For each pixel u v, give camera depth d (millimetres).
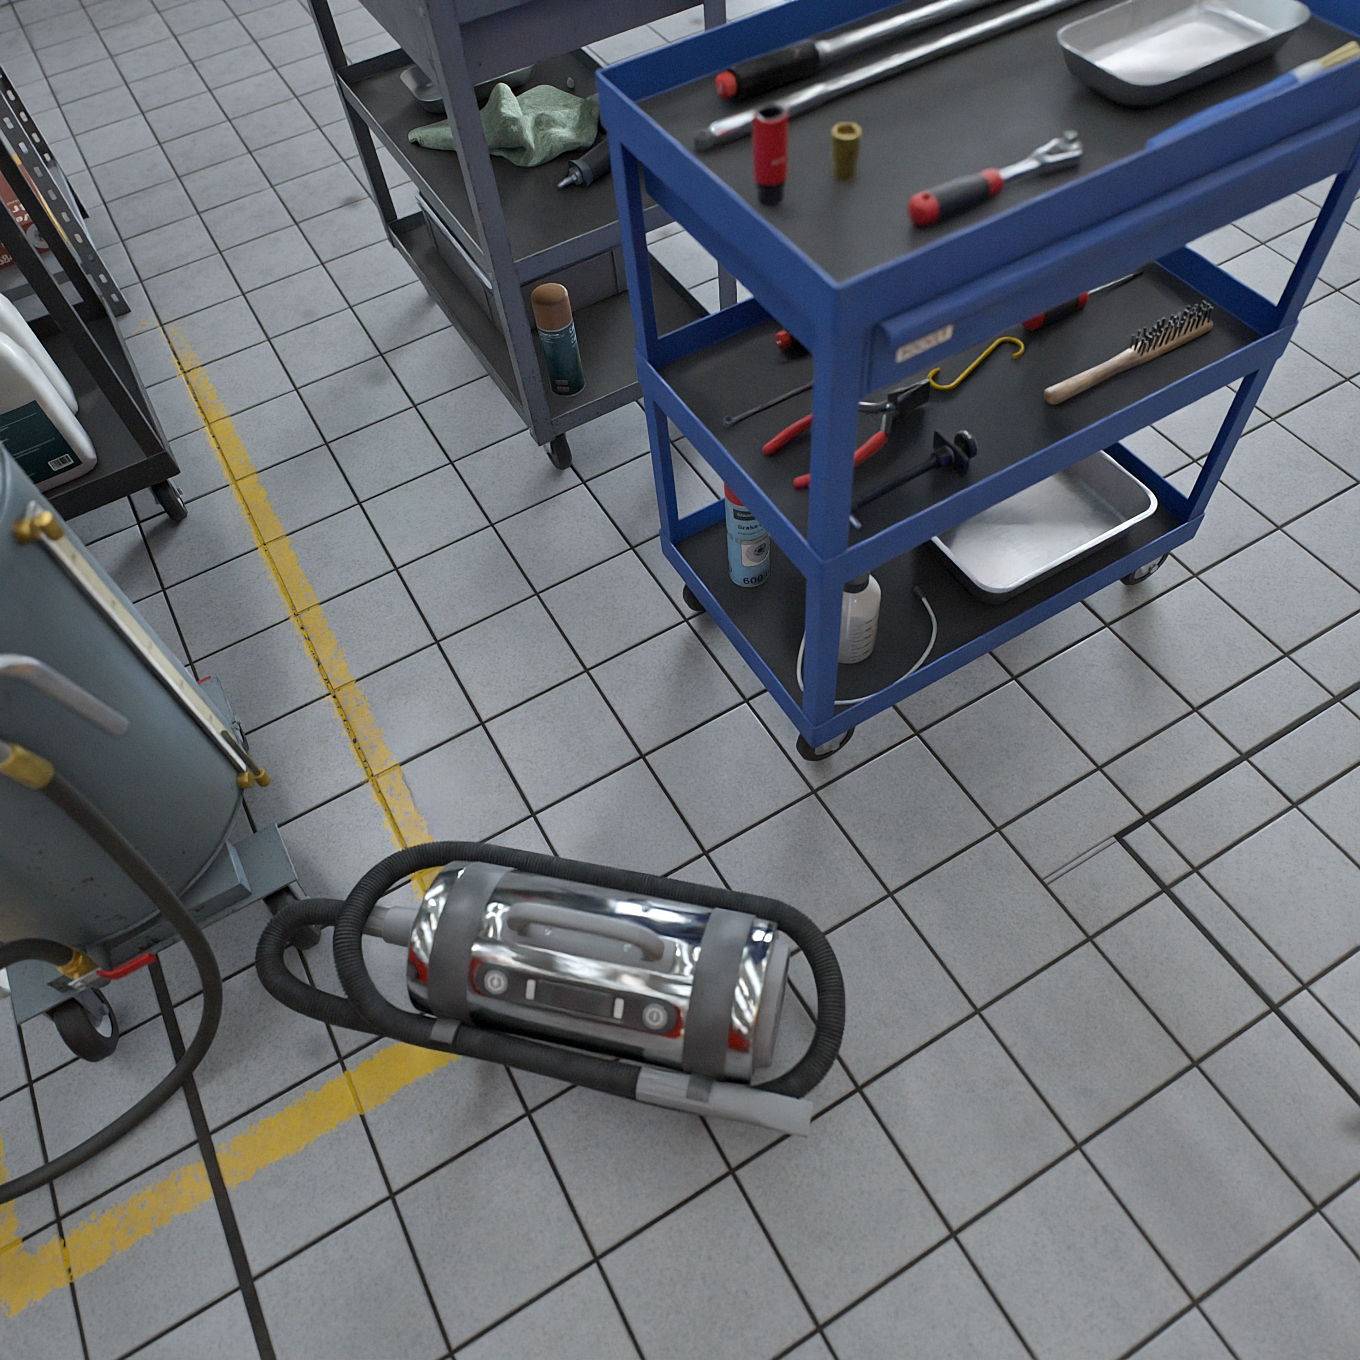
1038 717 1677
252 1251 1331
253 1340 1277
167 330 2398
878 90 1135
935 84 1134
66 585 1080
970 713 1690
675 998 1216
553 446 1987
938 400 1376
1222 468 1558
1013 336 1434
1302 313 2156
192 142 2851
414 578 1933
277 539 2014
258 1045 1476
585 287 2071
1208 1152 1315
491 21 1397
